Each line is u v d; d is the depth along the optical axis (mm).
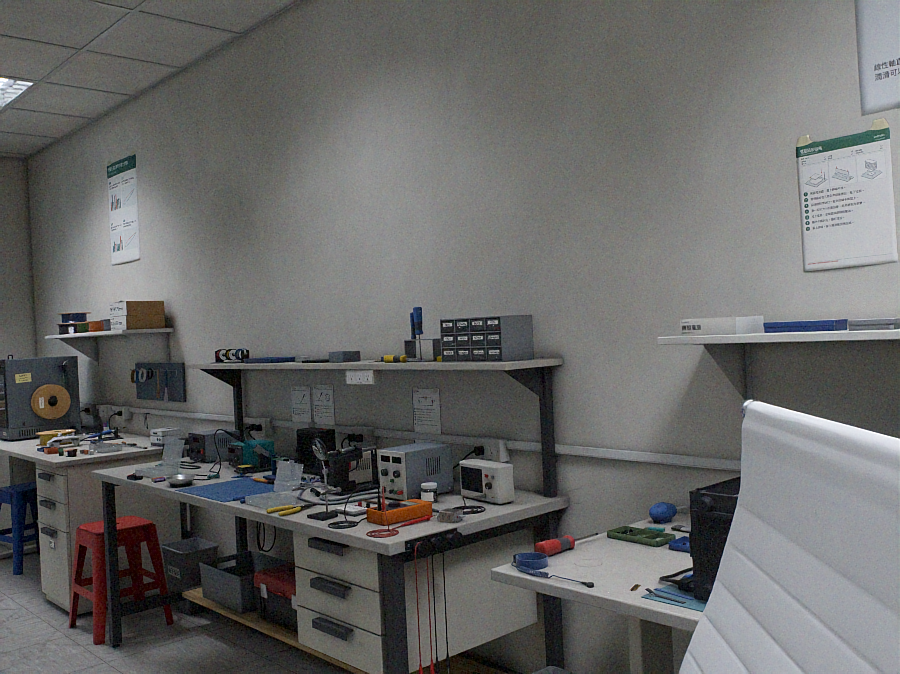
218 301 4156
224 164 4060
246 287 3952
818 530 807
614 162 2410
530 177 2643
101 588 3640
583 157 2489
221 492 2918
